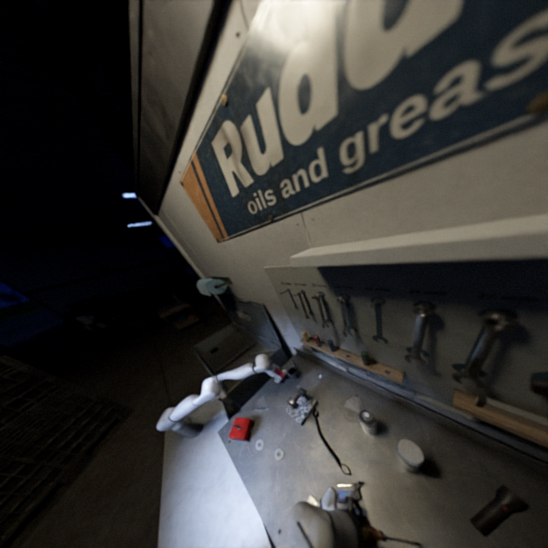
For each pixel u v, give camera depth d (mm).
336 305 602
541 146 198
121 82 2307
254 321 1389
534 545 394
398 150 270
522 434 379
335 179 356
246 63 322
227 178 554
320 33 242
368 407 762
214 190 636
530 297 272
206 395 733
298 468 625
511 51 173
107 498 1238
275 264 715
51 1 1627
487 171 233
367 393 822
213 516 652
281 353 1310
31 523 1198
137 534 1029
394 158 279
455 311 359
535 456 462
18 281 8383
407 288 393
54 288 9200
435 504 479
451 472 527
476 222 270
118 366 3062
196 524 643
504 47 174
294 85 298
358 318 572
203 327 3776
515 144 207
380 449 618
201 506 686
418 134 246
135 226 10000
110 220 7929
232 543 581
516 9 160
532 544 396
